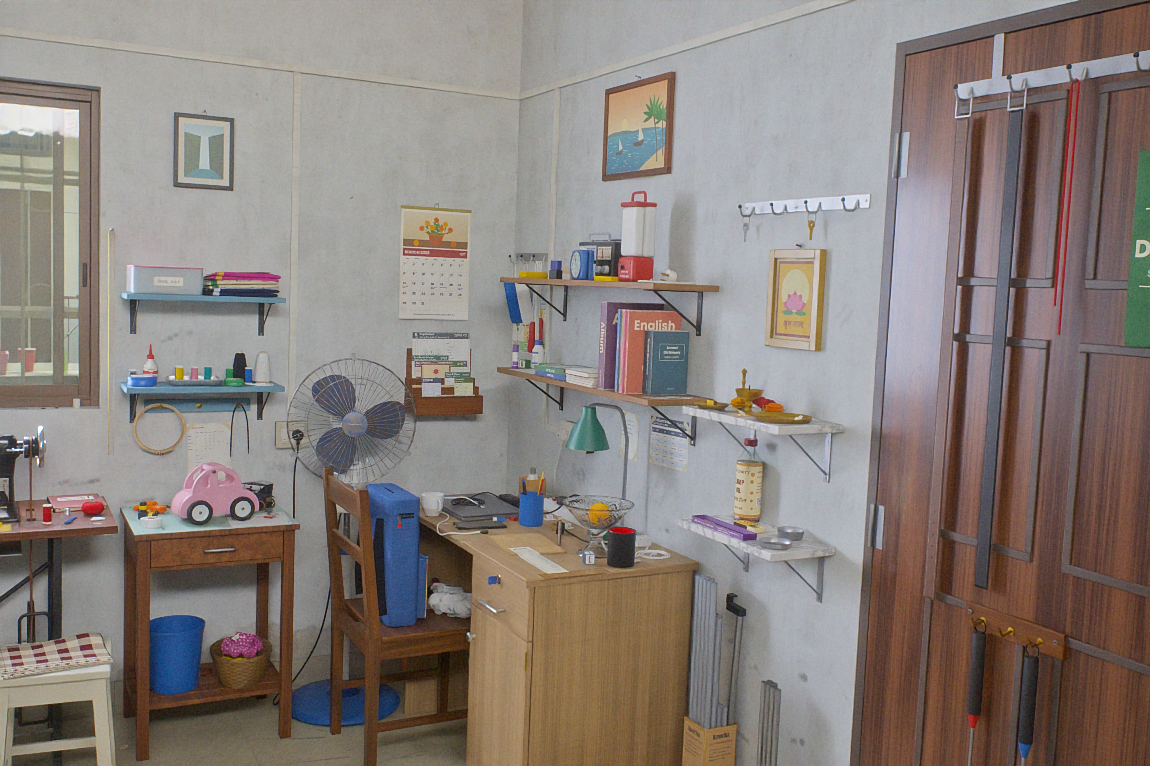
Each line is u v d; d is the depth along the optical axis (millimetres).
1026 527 2158
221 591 3873
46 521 3221
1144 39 1937
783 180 2821
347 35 3891
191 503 3441
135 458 3696
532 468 3927
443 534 3366
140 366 3675
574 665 2979
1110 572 2001
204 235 3730
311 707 3768
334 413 3754
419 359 4121
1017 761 2186
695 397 3116
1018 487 2180
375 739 3301
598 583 2989
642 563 3088
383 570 3377
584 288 3772
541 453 4075
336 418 3751
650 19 3385
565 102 3889
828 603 2678
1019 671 2174
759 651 2920
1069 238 2074
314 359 3949
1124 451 1975
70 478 3607
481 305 4233
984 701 2258
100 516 3347
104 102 3546
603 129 3649
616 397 3146
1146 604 1939
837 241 2642
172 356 3720
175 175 3653
